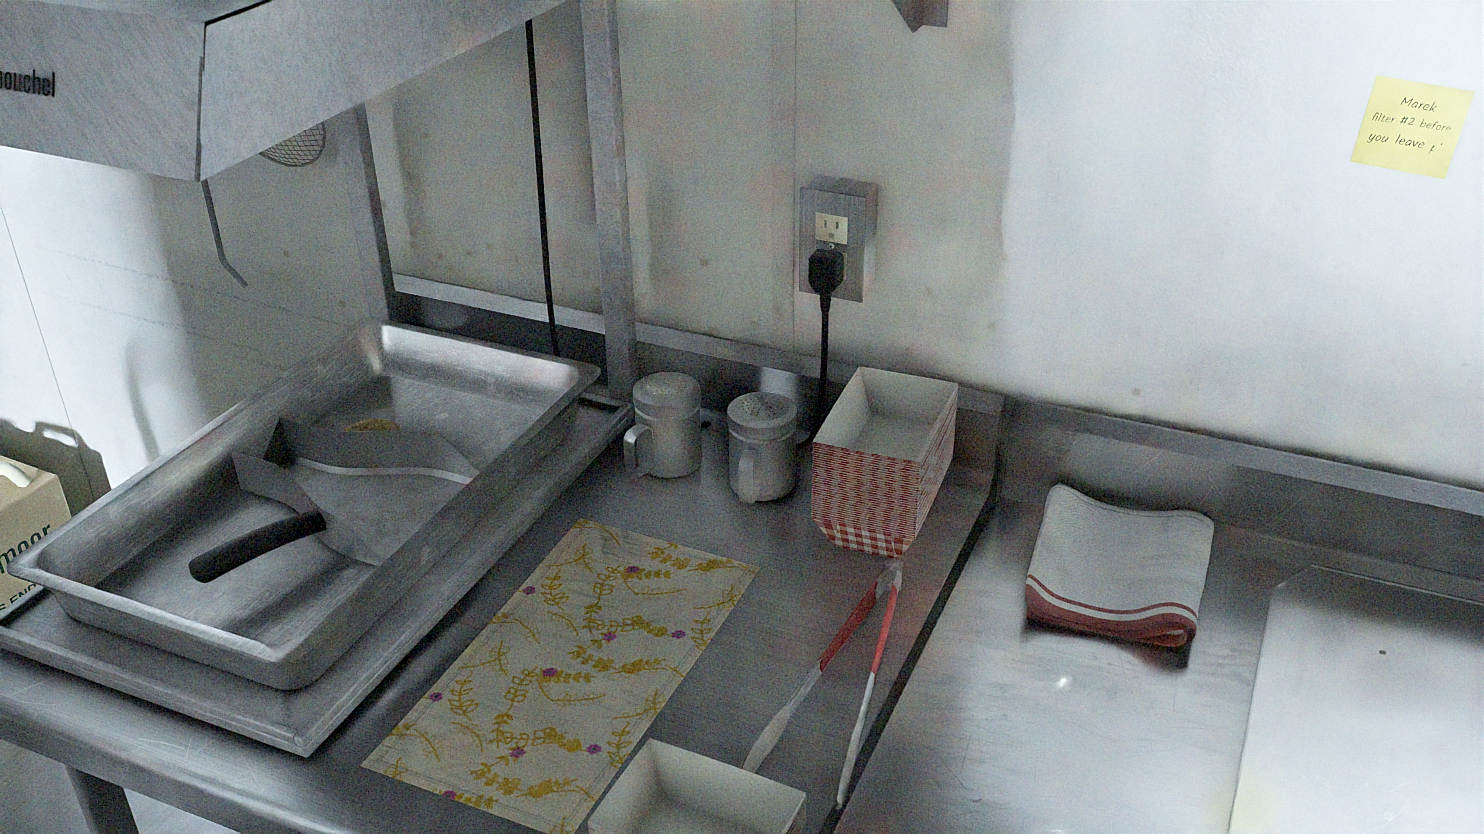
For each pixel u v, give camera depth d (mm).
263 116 940
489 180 1577
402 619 1245
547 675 1207
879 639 1207
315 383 1532
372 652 1207
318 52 978
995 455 1430
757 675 1206
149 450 2098
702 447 1521
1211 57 1190
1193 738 1136
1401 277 1216
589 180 1520
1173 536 1327
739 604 1289
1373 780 1074
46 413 2161
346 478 1432
